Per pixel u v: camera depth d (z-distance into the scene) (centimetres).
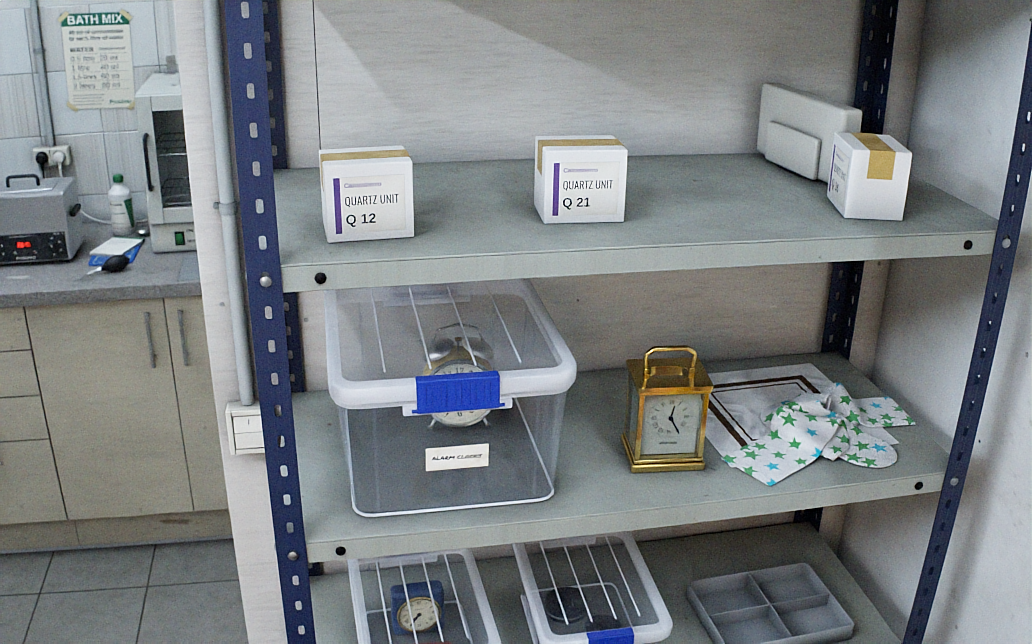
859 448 135.5
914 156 152.8
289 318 145.3
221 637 273.2
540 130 142.4
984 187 135.6
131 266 281.1
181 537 313.3
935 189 132.8
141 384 283.4
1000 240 117.2
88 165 311.5
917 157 151.9
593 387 152.8
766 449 135.4
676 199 125.0
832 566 166.9
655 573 165.6
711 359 163.1
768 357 163.1
